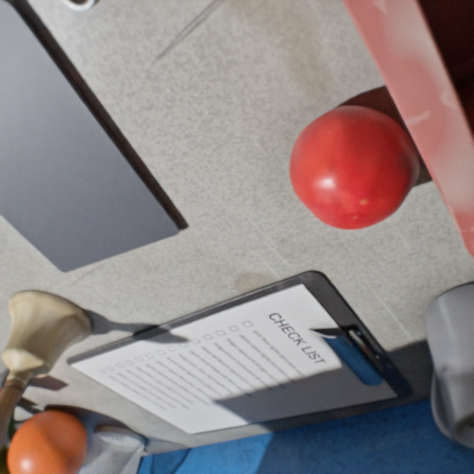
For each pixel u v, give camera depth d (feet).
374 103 0.650
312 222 0.843
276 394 1.398
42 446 1.545
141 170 0.792
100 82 0.671
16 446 1.558
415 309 1.014
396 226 0.828
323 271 0.948
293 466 1.527
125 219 0.854
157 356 1.291
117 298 1.110
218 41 0.606
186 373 1.354
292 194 0.796
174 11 0.582
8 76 0.648
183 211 0.858
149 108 0.696
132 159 0.776
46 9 0.594
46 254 0.942
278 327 1.107
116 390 1.511
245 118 0.691
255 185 0.790
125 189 0.799
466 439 0.844
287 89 0.649
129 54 0.633
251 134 0.712
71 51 0.637
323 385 1.317
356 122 0.559
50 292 1.122
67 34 0.618
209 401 1.495
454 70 0.584
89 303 1.141
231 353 1.232
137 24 0.599
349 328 1.083
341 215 0.598
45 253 0.940
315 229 0.856
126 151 0.764
